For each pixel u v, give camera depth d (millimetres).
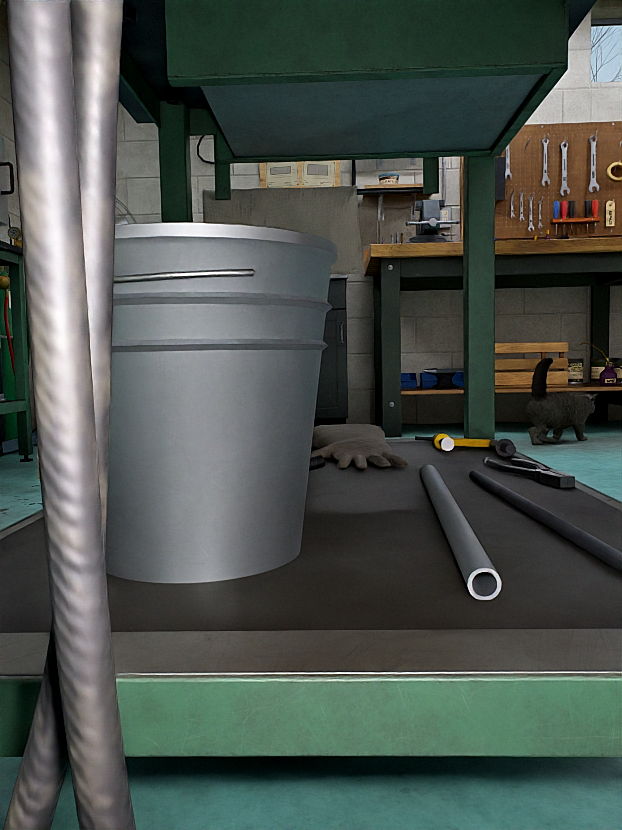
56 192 131
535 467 938
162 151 1315
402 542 592
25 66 127
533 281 3903
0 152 2650
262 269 468
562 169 3868
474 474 871
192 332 459
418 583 483
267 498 505
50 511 138
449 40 904
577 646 372
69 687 143
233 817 568
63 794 603
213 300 456
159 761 650
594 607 429
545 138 3864
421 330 4014
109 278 162
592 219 3861
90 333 160
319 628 403
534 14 898
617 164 3841
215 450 478
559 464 2409
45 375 134
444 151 1269
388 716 341
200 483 480
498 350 3511
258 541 507
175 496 480
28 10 126
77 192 135
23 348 2729
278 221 1402
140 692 345
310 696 342
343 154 1275
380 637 389
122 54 1079
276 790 602
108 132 157
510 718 339
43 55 128
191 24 914
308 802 585
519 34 901
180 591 476
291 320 493
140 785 613
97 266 159
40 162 129
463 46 904
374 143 1219
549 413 2906
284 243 471
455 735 341
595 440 3082
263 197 1404
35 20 127
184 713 345
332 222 1398
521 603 438
